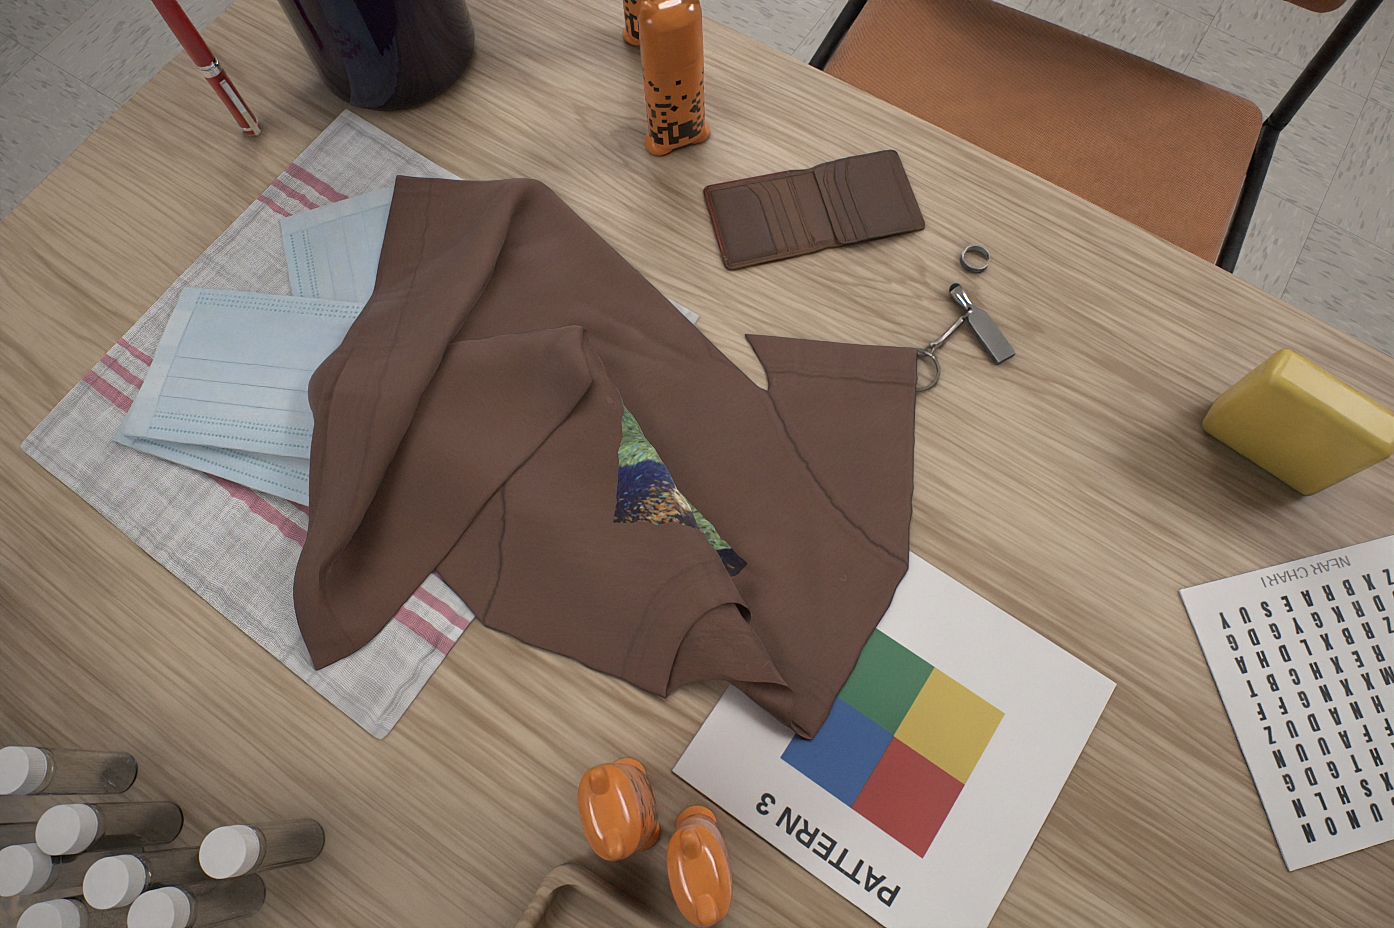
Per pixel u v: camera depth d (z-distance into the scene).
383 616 0.441
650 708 0.426
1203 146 0.886
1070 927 0.390
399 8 0.488
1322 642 0.431
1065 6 1.562
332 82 0.538
